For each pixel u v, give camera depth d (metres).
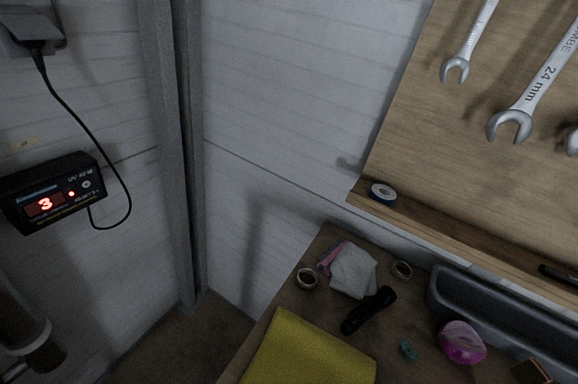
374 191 0.518
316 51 0.534
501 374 0.473
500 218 0.476
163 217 0.922
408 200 0.541
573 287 0.422
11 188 0.456
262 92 0.645
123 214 0.763
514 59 0.370
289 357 0.430
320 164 0.656
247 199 0.869
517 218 0.461
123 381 1.026
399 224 0.486
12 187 0.458
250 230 0.940
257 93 0.654
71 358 0.822
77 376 0.880
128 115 0.645
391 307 0.544
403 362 0.461
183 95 0.762
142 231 0.861
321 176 0.672
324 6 0.488
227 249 1.086
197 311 1.292
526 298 0.551
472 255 0.443
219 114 0.753
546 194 0.424
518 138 0.365
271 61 0.594
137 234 0.847
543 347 0.525
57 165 0.524
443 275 0.587
